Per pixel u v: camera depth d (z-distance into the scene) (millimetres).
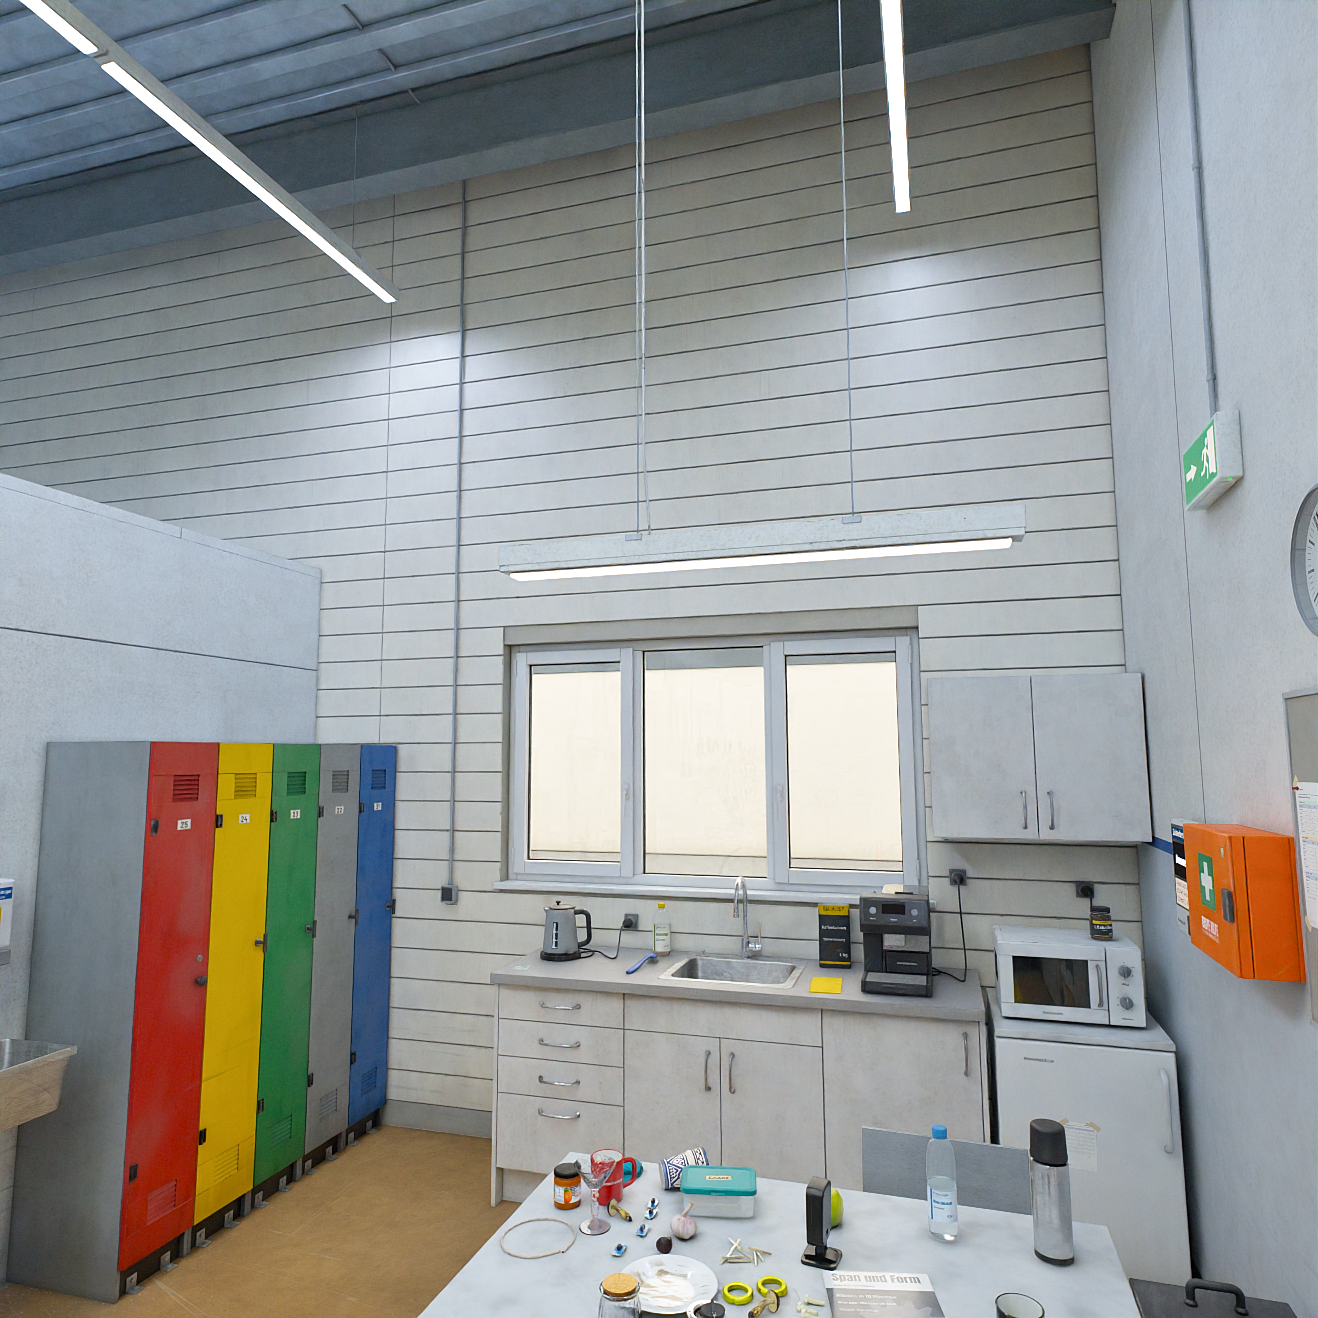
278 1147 3720
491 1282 1819
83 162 4856
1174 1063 2952
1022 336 3940
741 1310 1724
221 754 3497
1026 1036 3084
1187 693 2795
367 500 4864
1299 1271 2090
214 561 4162
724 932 4042
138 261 5520
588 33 3995
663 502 4343
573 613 4423
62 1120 3149
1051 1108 3042
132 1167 3049
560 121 4204
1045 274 3927
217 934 3447
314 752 4016
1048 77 4012
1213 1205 2756
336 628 4823
